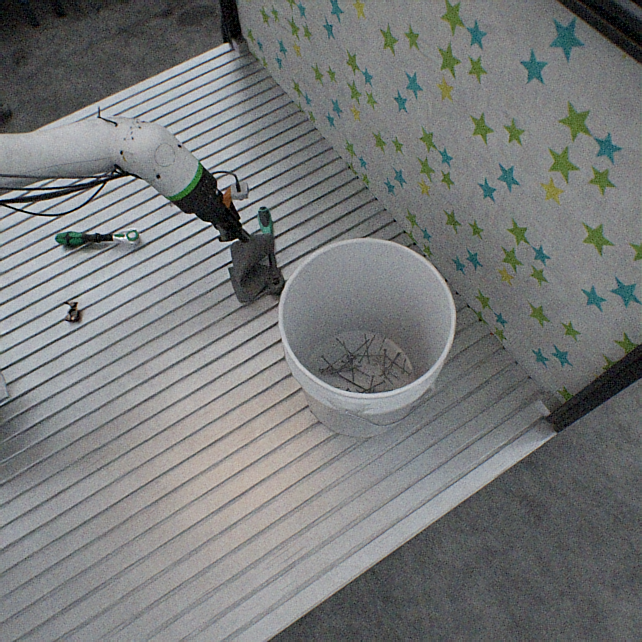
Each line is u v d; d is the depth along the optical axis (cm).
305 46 139.3
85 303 138.7
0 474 121.1
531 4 73.4
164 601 108.9
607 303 90.4
